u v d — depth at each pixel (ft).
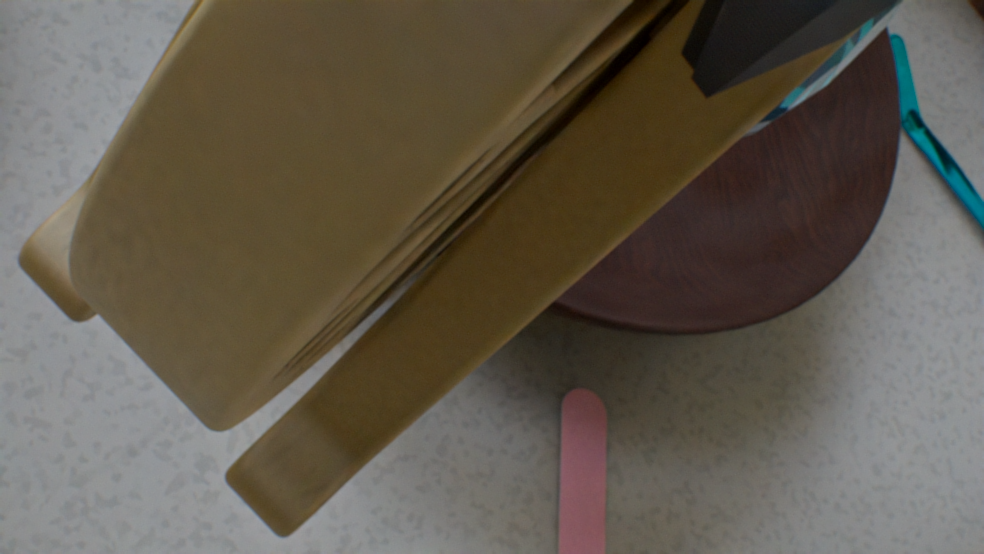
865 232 1.270
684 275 1.300
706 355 1.361
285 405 1.161
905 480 1.410
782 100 0.438
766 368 1.386
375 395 0.597
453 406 1.226
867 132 1.350
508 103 0.304
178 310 0.379
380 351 0.582
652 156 0.464
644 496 1.275
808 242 1.297
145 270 0.377
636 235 1.364
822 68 0.449
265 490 0.629
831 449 1.384
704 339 1.367
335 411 0.617
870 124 1.352
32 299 1.103
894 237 1.524
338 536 1.140
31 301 1.103
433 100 0.307
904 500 1.400
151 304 0.388
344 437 0.622
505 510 1.211
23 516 1.043
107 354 1.113
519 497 1.221
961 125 1.635
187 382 0.410
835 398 1.409
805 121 1.392
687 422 1.324
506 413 1.245
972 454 1.460
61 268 0.627
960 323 1.520
